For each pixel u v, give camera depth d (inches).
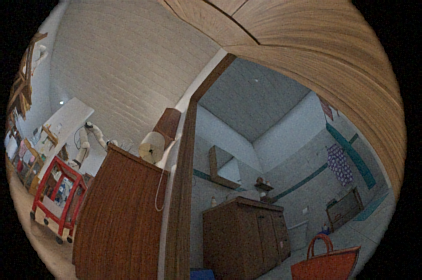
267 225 39.90
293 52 8.12
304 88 102.19
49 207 12.15
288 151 105.36
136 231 18.48
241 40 19.20
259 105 120.13
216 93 112.43
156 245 18.90
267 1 4.20
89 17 36.91
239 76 100.93
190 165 35.05
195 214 45.49
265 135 140.54
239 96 114.22
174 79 102.01
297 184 83.20
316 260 7.34
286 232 44.70
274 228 40.87
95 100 105.11
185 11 20.91
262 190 95.46
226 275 22.56
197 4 11.91
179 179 29.55
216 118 125.35
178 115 60.31
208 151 79.73
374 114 2.09
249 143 147.21
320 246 24.61
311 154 82.75
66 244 11.15
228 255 27.33
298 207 72.38
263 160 127.30
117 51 75.86
